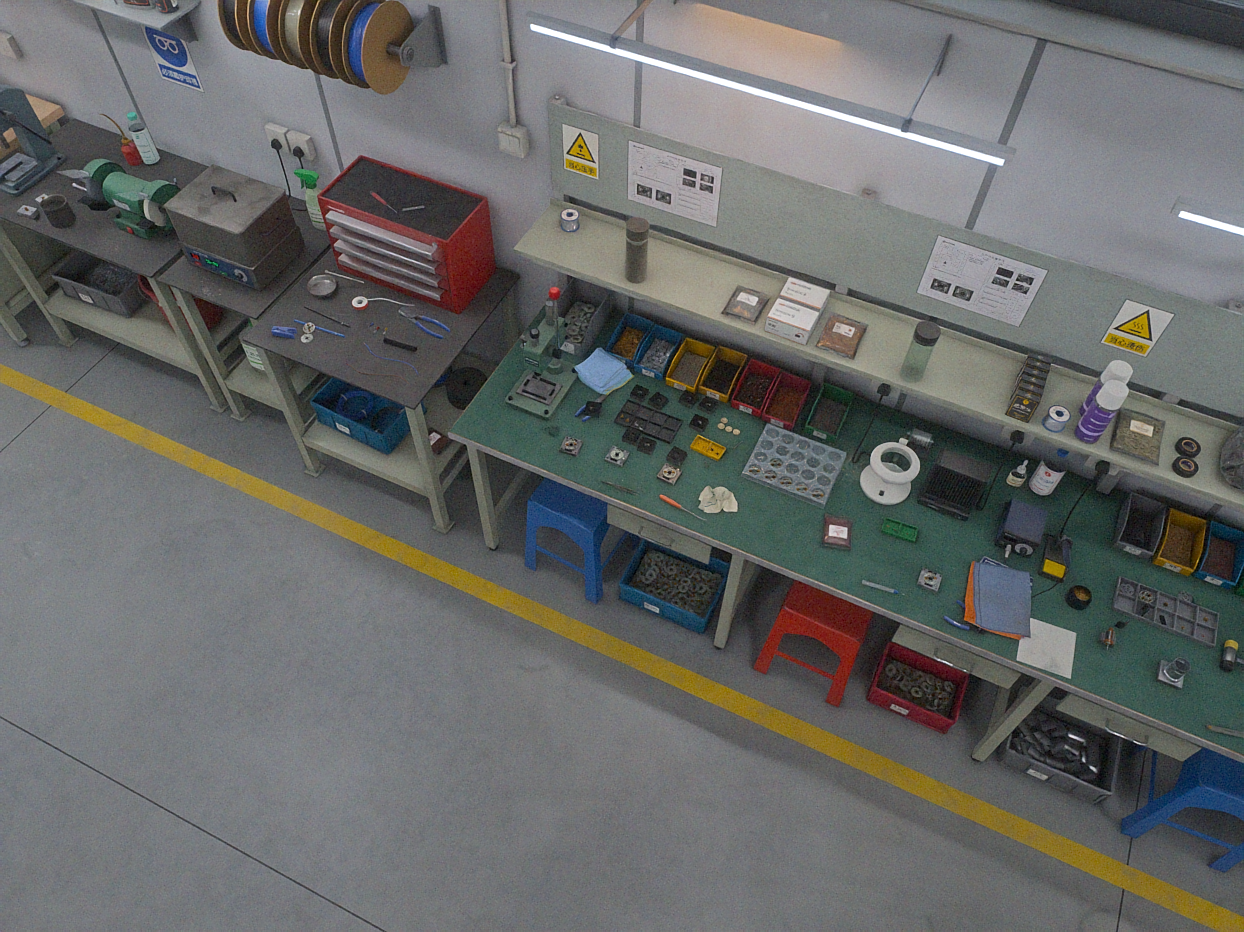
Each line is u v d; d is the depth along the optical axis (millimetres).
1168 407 2681
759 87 2136
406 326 3351
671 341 3334
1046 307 2609
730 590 3161
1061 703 2769
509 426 3129
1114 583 2842
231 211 3272
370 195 3266
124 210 3542
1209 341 2472
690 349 3310
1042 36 2124
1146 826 3095
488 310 3407
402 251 3245
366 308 3397
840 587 2810
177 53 3473
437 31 2879
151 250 3543
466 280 3340
